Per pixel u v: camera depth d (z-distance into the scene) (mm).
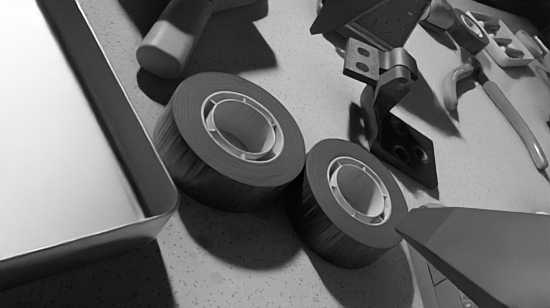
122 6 208
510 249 113
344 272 193
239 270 162
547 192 405
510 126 454
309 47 295
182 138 158
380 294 198
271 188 171
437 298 205
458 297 197
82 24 160
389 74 262
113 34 194
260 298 160
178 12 207
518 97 540
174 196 140
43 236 125
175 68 190
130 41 198
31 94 149
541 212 365
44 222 128
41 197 131
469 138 369
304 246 188
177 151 161
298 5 322
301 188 187
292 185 193
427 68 407
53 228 128
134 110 148
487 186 334
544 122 544
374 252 189
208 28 239
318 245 186
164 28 194
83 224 134
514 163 398
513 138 437
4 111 140
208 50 227
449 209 134
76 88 161
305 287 176
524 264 108
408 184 268
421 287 214
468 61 472
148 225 130
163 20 199
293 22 302
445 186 295
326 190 188
